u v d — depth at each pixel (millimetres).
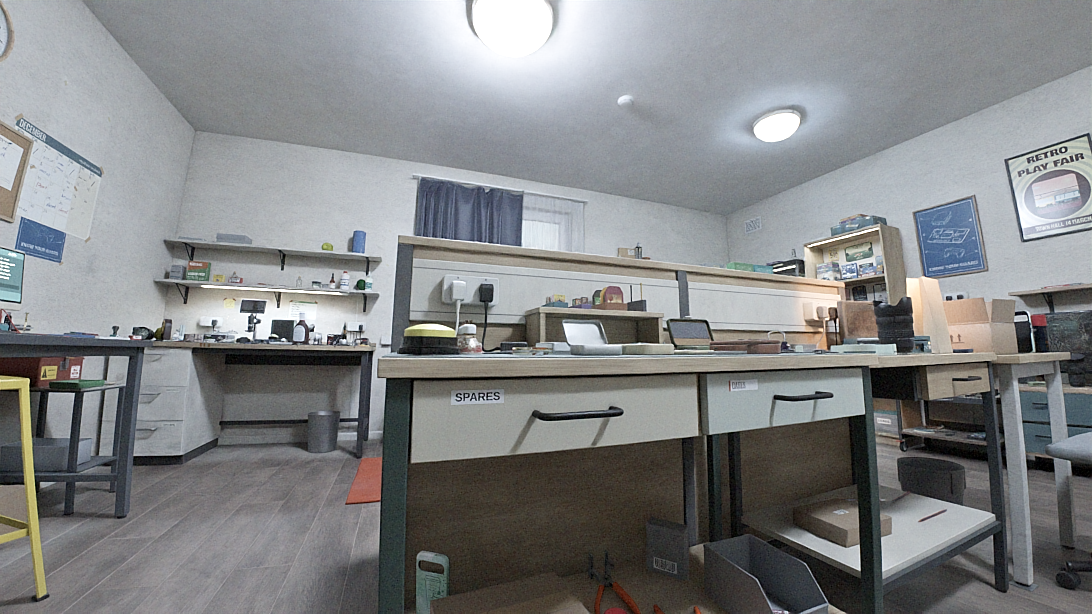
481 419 496
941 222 2879
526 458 1029
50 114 1652
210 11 1897
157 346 2275
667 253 4624
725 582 840
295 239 3201
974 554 1259
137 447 2146
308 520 1623
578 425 543
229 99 2646
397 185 3580
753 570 938
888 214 3254
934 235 2921
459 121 3012
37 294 1670
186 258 2885
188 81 2427
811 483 1405
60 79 1681
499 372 499
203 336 2497
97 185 2020
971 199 2698
